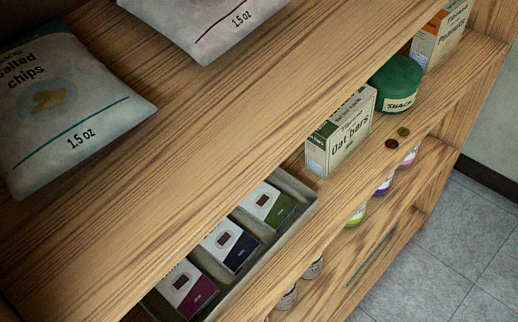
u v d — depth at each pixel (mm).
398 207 1154
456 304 1499
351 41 499
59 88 430
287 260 722
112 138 421
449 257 1585
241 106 461
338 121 718
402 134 837
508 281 1529
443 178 1362
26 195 394
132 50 521
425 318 1482
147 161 432
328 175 797
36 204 416
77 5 570
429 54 875
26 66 446
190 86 483
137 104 437
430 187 1436
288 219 759
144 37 532
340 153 781
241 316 681
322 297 1045
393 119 860
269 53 500
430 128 850
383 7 525
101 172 430
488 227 1635
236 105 462
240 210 776
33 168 402
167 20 489
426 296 1519
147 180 420
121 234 391
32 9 534
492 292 1513
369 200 1172
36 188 397
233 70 490
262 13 500
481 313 1480
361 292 1423
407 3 525
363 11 525
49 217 407
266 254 690
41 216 408
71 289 369
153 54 515
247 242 727
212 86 480
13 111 419
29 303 366
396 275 1564
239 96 469
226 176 415
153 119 461
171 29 487
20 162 402
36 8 537
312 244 734
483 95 1065
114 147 445
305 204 772
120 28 544
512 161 1560
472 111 1118
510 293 1508
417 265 1578
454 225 1648
